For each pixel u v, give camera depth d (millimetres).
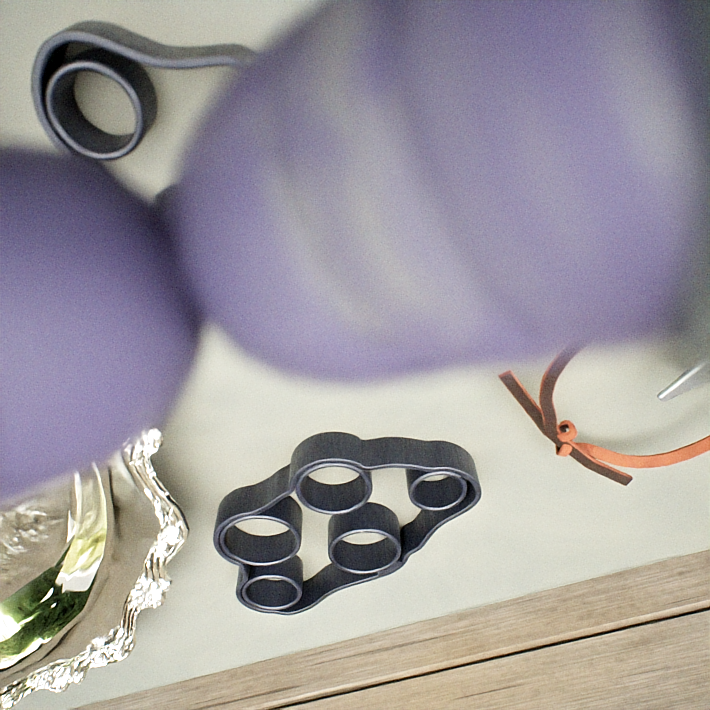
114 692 304
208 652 283
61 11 125
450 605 266
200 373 183
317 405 193
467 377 188
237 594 233
